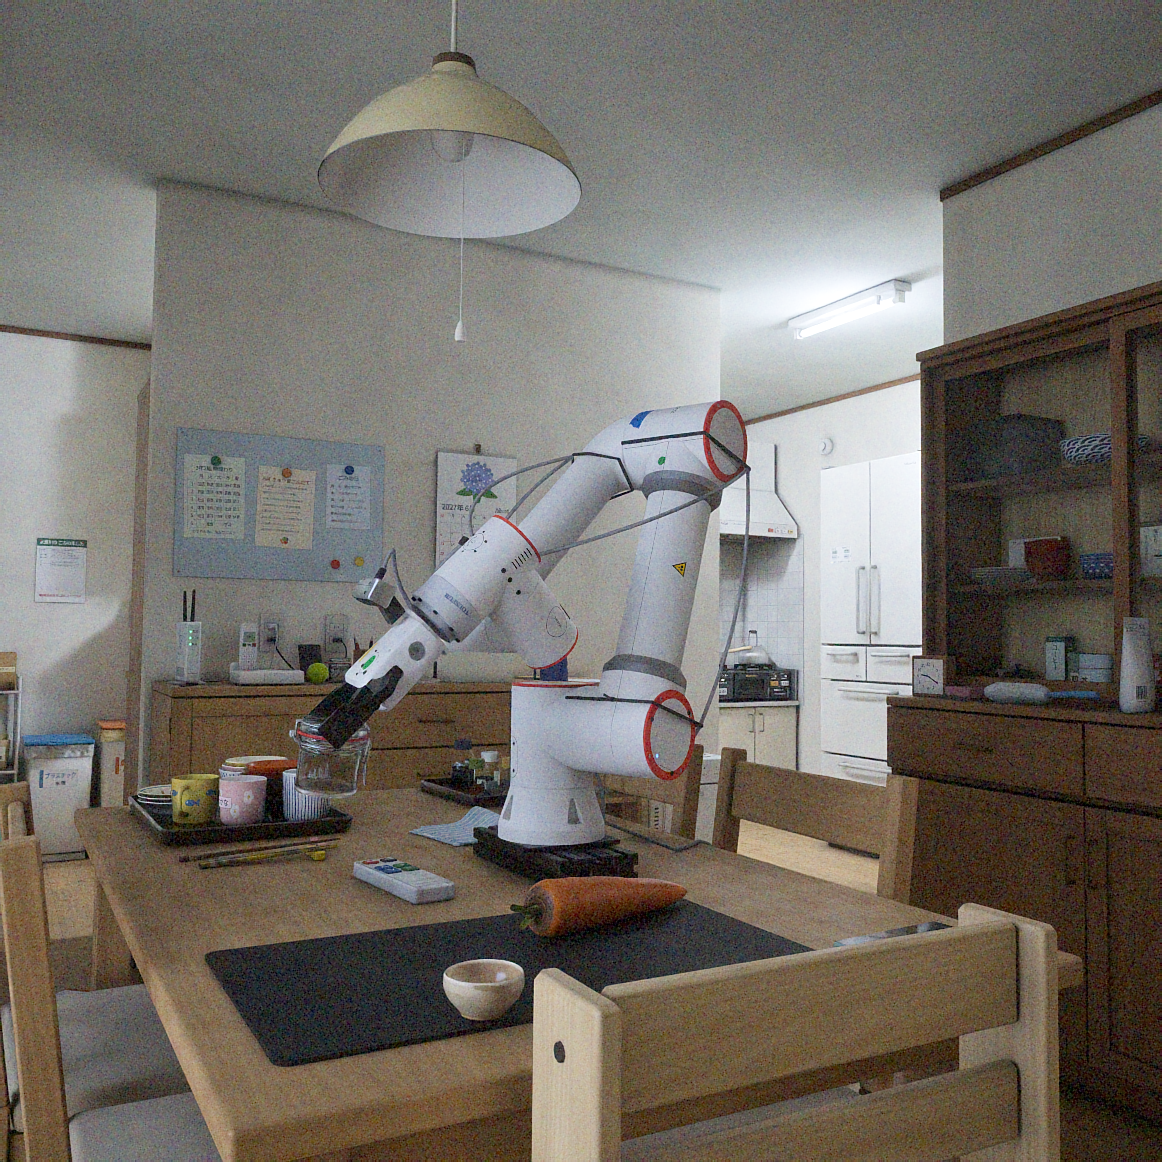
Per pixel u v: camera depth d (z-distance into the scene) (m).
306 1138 0.730
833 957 0.825
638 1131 0.917
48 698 5.376
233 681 3.339
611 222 3.922
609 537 4.350
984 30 2.659
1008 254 3.376
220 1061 0.820
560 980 0.753
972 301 3.495
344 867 1.502
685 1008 0.756
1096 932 2.505
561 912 1.127
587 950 1.105
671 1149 0.755
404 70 2.877
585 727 1.411
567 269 4.307
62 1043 1.609
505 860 1.499
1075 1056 2.542
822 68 2.844
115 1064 1.533
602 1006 0.704
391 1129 0.759
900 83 2.917
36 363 5.412
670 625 1.436
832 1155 0.814
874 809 1.552
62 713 5.404
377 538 3.878
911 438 6.161
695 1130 1.348
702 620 4.552
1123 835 2.455
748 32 2.679
